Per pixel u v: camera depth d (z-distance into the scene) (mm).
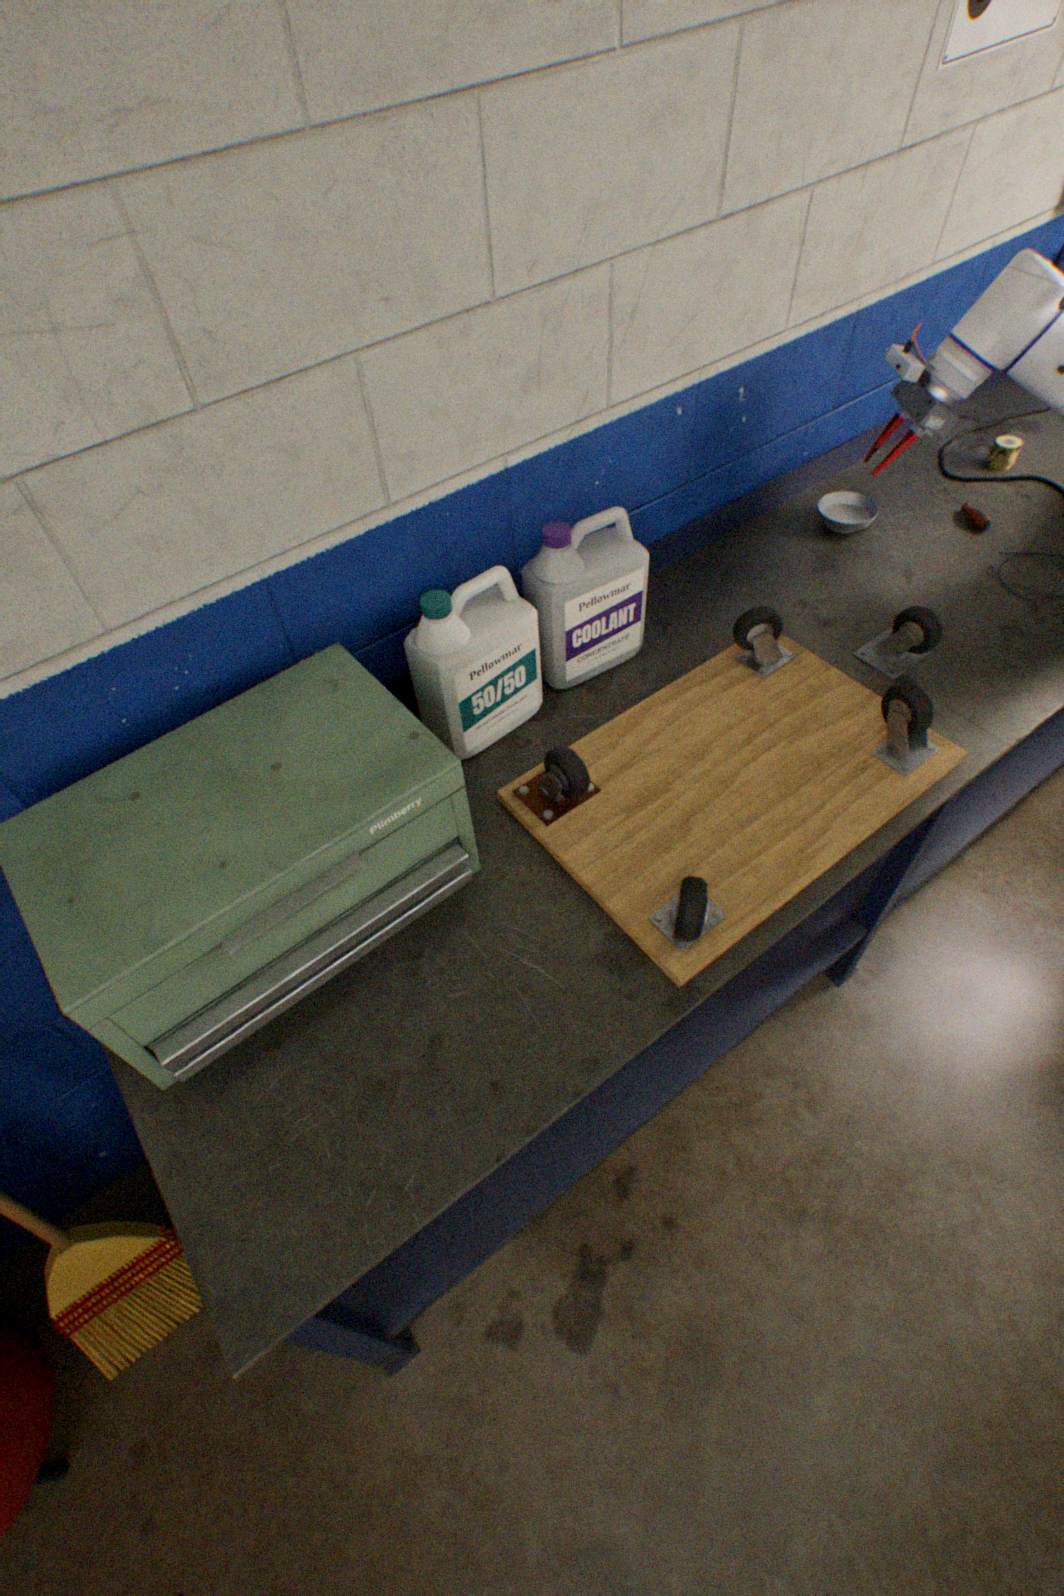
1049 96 1383
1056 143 1475
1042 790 2180
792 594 1458
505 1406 1420
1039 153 1462
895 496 1634
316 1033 990
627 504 1372
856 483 1675
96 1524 1368
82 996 779
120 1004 816
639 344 1169
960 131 1303
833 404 1554
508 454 1150
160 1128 929
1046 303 1219
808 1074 1747
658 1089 1509
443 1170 876
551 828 1139
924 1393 1389
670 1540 1297
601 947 1035
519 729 1293
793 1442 1360
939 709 1251
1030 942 1901
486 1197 1412
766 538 1574
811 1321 1464
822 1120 1684
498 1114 910
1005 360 1274
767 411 1445
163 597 966
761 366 1360
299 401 918
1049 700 1245
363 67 760
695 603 1462
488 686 1175
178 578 963
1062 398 1257
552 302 1038
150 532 908
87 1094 1472
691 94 978
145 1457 1417
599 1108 1495
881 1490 1316
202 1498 1376
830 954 1655
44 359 748
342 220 828
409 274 904
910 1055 1755
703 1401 1403
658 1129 1699
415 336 954
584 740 1241
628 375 1193
